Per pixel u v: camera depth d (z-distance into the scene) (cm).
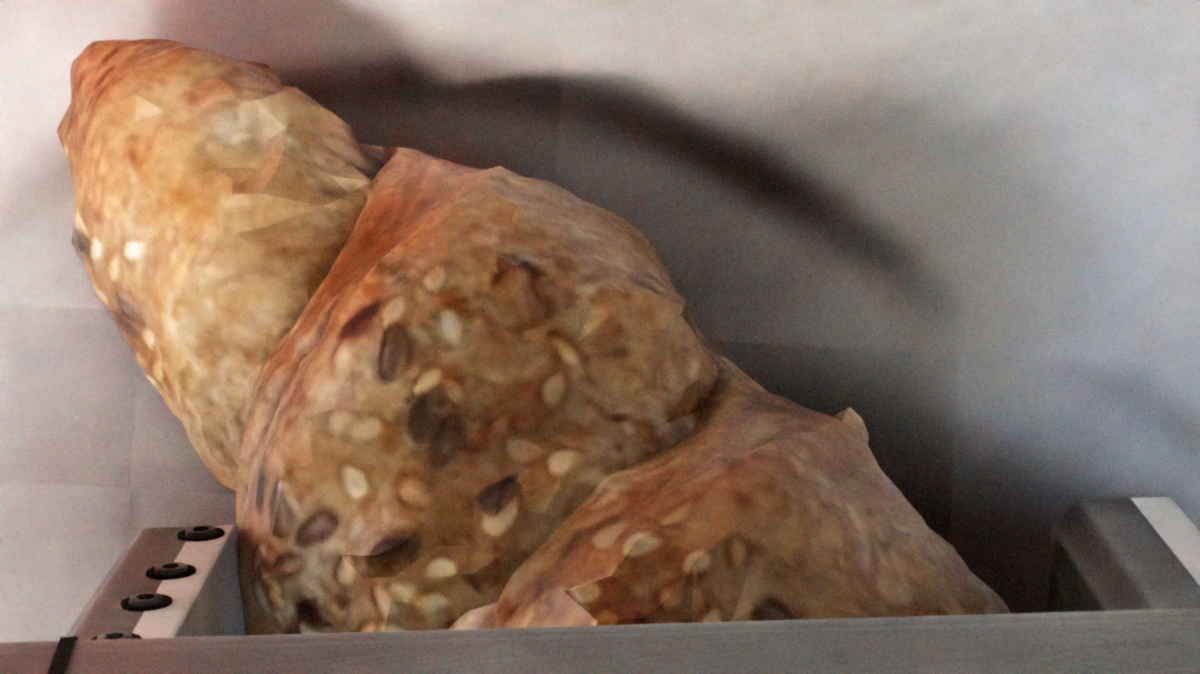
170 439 23.3
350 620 19.3
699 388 19.9
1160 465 22.5
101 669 13.4
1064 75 22.8
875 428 22.7
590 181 23.1
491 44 23.2
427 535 19.0
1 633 23.3
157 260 20.5
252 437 20.1
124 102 20.7
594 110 23.0
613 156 23.1
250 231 20.3
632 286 19.7
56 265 23.5
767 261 22.9
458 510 19.0
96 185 20.8
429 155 23.2
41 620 23.3
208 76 20.9
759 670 13.0
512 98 23.2
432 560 19.0
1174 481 22.4
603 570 18.4
